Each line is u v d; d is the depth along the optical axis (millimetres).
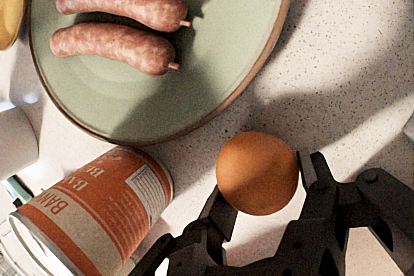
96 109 150
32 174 262
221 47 111
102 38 108
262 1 92
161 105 134
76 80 151
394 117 107
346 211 64
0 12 155
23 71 187
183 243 89
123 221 114
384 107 108
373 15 90
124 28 109
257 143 103
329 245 51
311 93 119
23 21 144
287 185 97
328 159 131
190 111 124
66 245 78
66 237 81
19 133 197
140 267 87
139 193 134
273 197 97
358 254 80
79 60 147
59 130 198
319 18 102
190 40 120
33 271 1335
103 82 147
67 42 117
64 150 207
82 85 151
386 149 116
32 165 251
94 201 106
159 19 99
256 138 106
